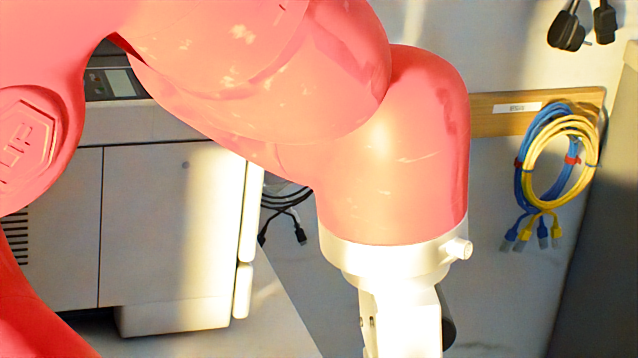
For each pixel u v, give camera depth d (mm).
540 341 1918
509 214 1758
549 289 1865
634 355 1705
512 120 1643
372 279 627
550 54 1636
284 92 495
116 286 991
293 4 474
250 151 618
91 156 923
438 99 581
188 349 1029
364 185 588
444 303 664
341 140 585
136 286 998
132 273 990
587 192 1789
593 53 1660
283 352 1040
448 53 1578
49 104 412
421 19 1538
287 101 499
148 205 962
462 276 1789
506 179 1722
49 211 935
